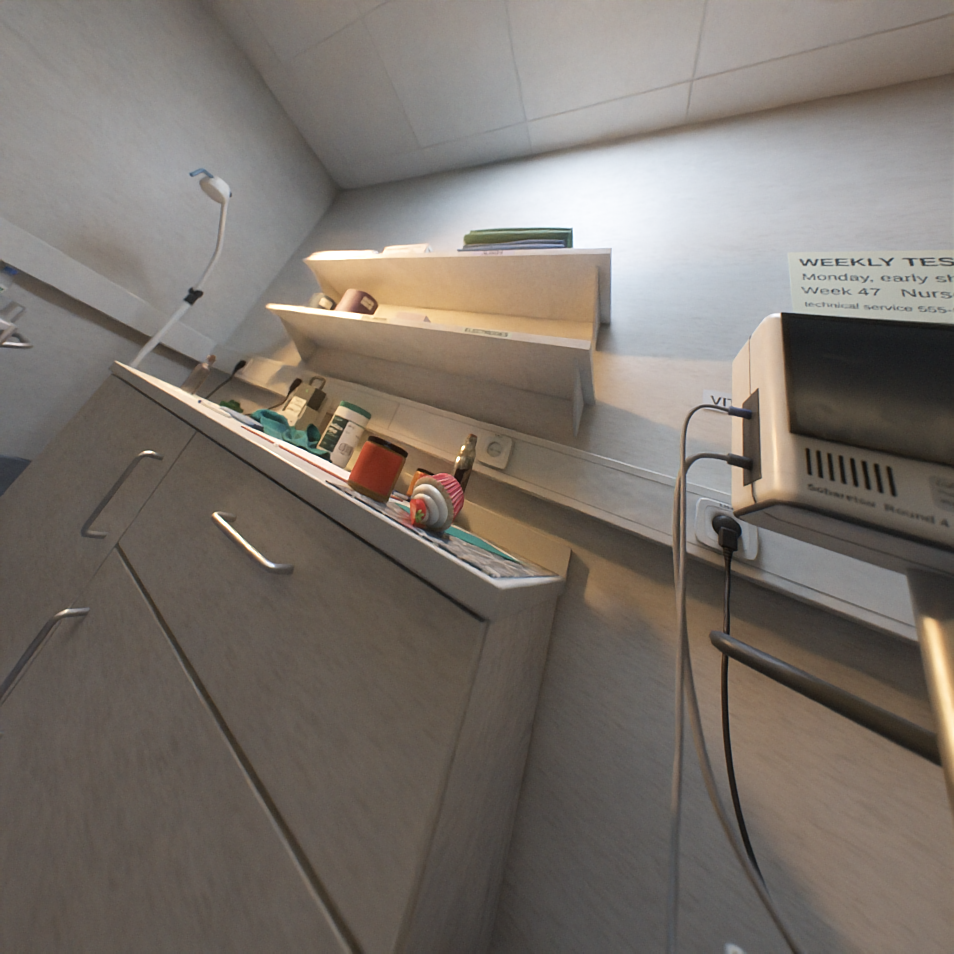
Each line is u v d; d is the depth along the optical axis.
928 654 0.274
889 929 0.396
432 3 1.307
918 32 0.929
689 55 1.147
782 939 0.417
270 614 0.369
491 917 0.478
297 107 1.990
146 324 1.560
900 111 0.969
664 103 1.285
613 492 0.699
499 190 1.612
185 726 0.342
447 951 0.308
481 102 1.549
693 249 1.001
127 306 1.496
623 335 0.943
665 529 0.632
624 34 1.167
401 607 0.320
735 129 1.196
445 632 0.294
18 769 0.393
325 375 1.389
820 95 1.105
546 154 1.615
